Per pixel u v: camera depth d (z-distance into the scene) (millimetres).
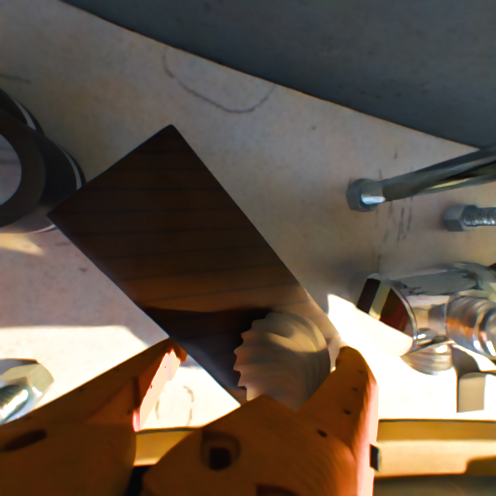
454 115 155
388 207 148
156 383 77
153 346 86
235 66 139
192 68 115
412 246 155
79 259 109
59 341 109
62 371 111
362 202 129
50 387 107
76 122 105
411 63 121
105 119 108
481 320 79
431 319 88
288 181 131
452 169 82
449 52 113
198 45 129
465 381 172
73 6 103
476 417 178
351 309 147
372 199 123
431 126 170
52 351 109
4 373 100
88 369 113
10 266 103
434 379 167
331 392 59
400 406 162
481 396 177
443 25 102
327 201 138
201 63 116
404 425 157
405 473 145
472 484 151
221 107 119
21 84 100
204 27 118
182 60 114
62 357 110
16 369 102
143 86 110
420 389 165
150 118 112
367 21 103
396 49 114
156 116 113
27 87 101
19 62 100
